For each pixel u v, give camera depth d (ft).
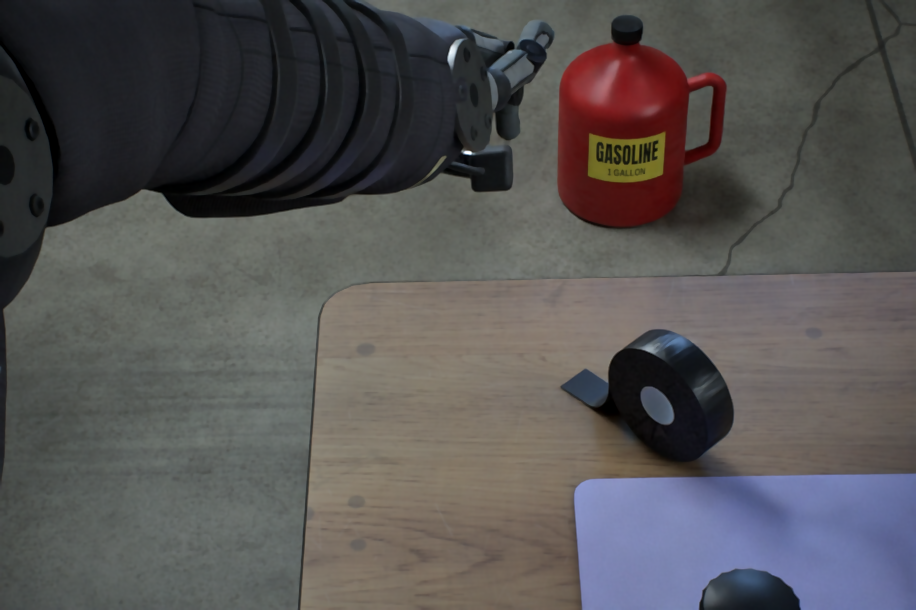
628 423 4.155
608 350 4.370
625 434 4.172
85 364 7.884
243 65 1.911
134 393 7.753
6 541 7.187
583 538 3.937
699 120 9.048
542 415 4.219
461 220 8.531
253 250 8.401
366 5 2.322
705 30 9.599
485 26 9.661
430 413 4.229
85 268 8.330
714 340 4.388
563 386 4.279
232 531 7.199
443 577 3.884
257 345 7.950
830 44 9.486
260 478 7.395
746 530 3.947
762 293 4.505
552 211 8.567
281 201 2.605
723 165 8.791
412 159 2.433
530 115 9.101
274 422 7.617
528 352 4.369
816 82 9.254
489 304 4.492
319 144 2.122
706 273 8.238
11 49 1.555
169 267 8.326
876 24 9.605
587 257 8.329
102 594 6.990
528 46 3.287
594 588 3.840
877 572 3.861
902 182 8.675
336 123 2.133
